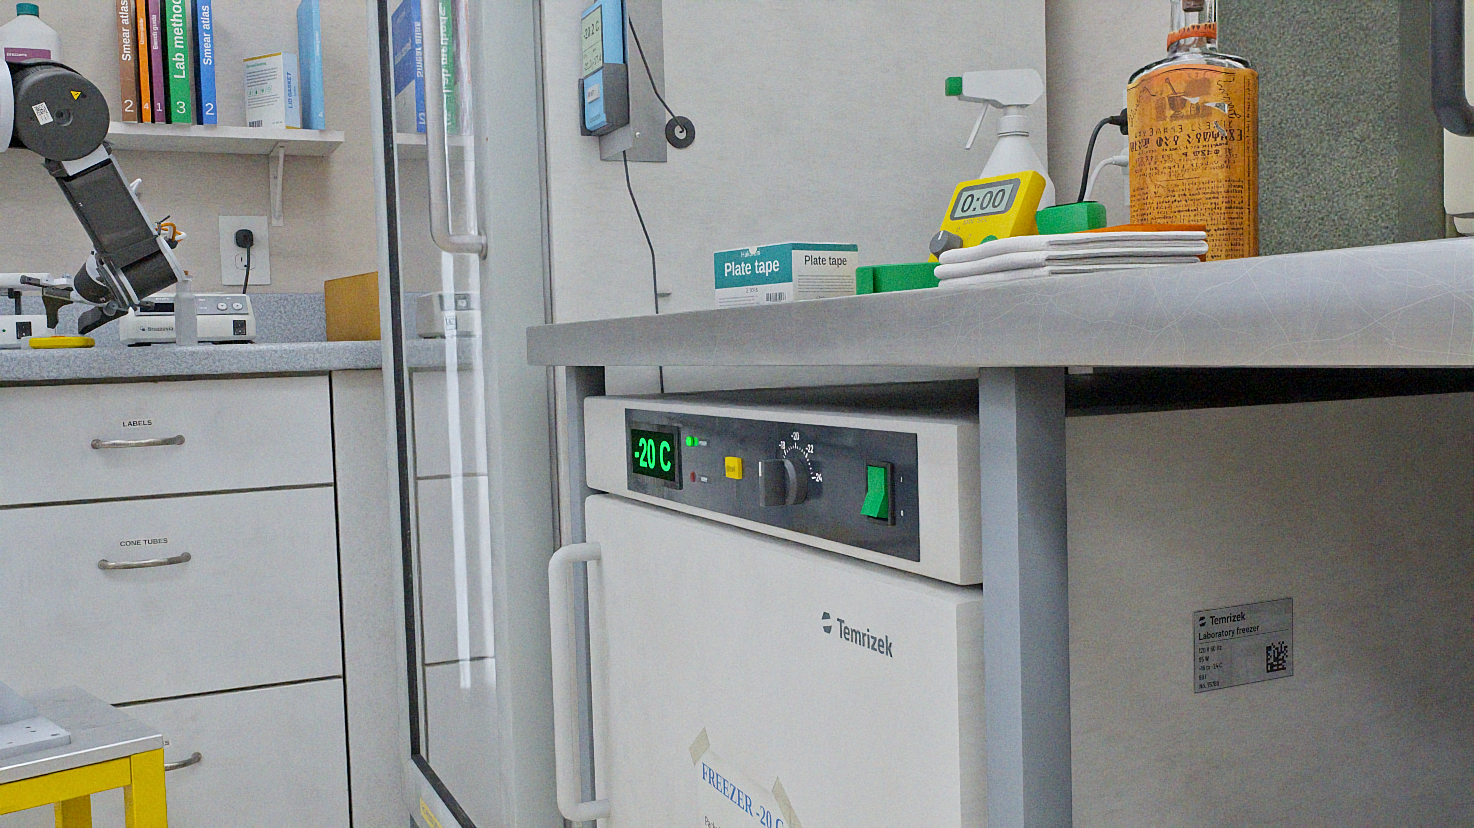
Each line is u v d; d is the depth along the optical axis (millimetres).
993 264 607
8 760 1361
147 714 1835
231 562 1874
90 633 1801
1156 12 1399
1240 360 434
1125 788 709
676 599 997
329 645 1935
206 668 1865
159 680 1840
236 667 1882
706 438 934
